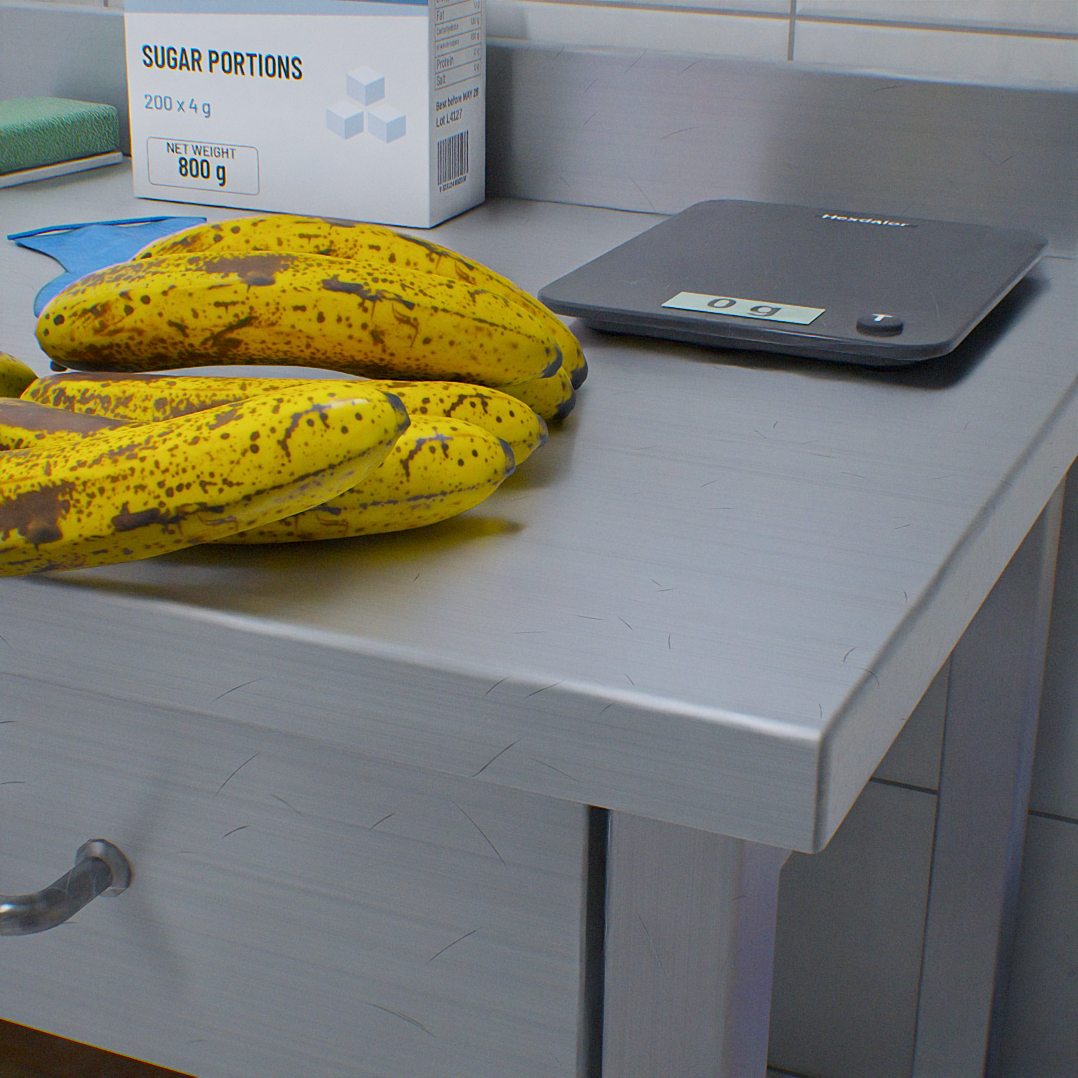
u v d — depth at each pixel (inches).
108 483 22.44
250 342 26.18
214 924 25.93
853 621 22.99
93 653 23.82
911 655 23.22
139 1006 26.92
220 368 31.56
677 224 37.99
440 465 24.62
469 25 40.65
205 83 41.08
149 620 23.33
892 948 46.13
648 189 41.86
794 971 47.37
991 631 39.66
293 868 25.11
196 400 25.70
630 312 32.33
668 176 41.60
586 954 23.86
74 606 23.71
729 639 22.48
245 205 41.67
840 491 26.91
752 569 24.36
